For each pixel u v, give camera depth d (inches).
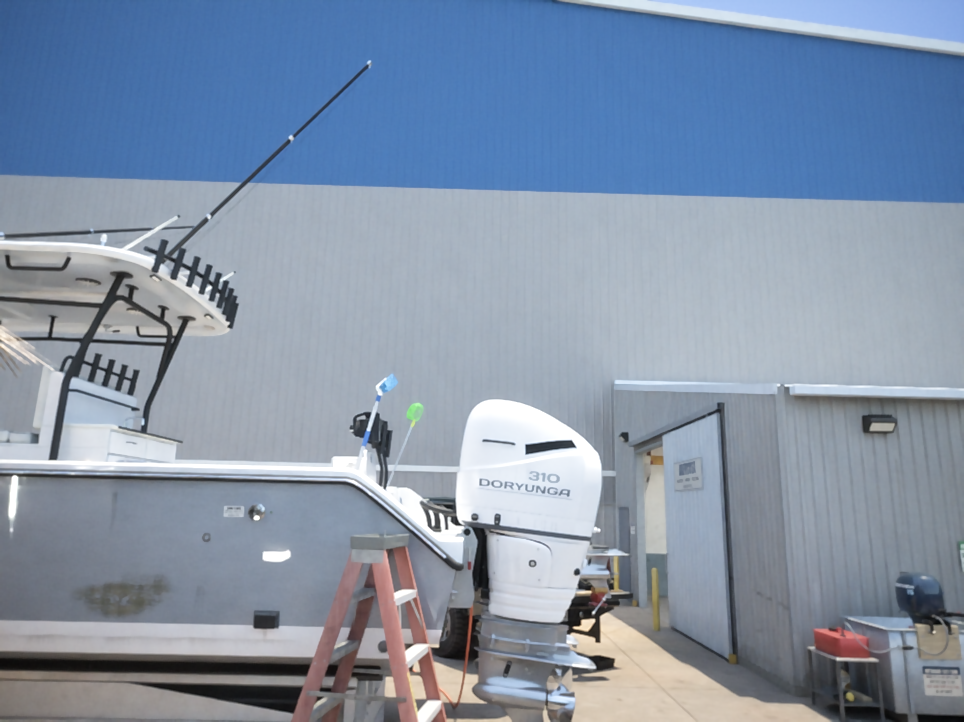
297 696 237.02
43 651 154.27
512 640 161.63
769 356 716.02
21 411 692.02
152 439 233.29
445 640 352.61
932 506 313.57
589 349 714.97
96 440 205.33
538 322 720.73
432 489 679.83
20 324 279.25
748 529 348.99
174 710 164.68
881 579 306.41
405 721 127.78
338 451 687.43
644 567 578.94
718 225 748.56
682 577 442.61
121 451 212.31
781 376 711.37
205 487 159.17
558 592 162.72
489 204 750.35
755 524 342.57
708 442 399.60
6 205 741.87
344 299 723.46
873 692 272.39
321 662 132.90
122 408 244.93
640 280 732.96
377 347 711.88
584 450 166.73
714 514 387.75
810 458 317.78
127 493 158.75
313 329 715.50
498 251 738.12
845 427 321.51
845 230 749.25
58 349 706.93
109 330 283.48
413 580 151.78
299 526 158.07
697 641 411.65
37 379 699.59
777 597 313.83
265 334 713.64
